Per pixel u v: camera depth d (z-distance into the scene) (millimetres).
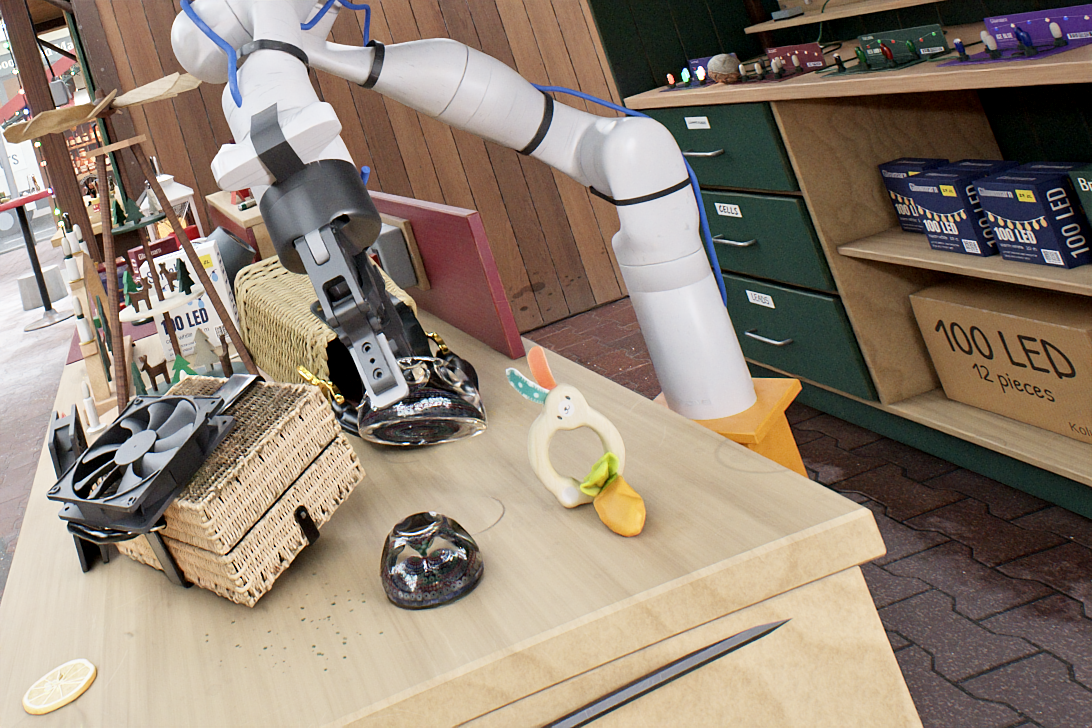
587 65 4138
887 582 1939
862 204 2383
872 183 2392
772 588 638
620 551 681
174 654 729
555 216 4053
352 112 3995
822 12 2657
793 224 2426
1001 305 2120
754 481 719
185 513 764
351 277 575
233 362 1272
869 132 2404
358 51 1099
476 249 1123
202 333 1268
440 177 4013
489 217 4020
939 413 2241
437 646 639
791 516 665
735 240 2680
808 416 2644
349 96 4000
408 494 862
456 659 620
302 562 802
